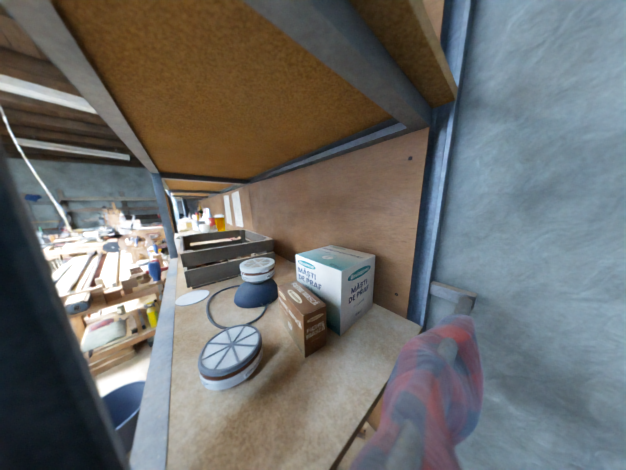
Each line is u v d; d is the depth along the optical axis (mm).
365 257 348
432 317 337
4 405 70
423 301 320
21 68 1474
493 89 230
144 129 321
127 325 1526
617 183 175
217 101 238
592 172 185
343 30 123
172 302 422
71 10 126
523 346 246
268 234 864
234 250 550
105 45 154
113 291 1231
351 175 402
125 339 1349
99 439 87
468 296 269
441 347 178
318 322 267
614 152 174
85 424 86
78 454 86
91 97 214
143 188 5539
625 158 170
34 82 1801
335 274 289
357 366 250
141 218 5311
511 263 242
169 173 741
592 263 193
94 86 194
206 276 507
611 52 168
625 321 183
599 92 175
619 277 182
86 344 1310
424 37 150
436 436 106
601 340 196
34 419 75
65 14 129
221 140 379
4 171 61
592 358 203
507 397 268
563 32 186
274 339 302
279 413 194
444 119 275
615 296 186
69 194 4477
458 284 295
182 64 175
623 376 189
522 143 218
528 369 245
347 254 371
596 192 185
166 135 349
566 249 205
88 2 121
